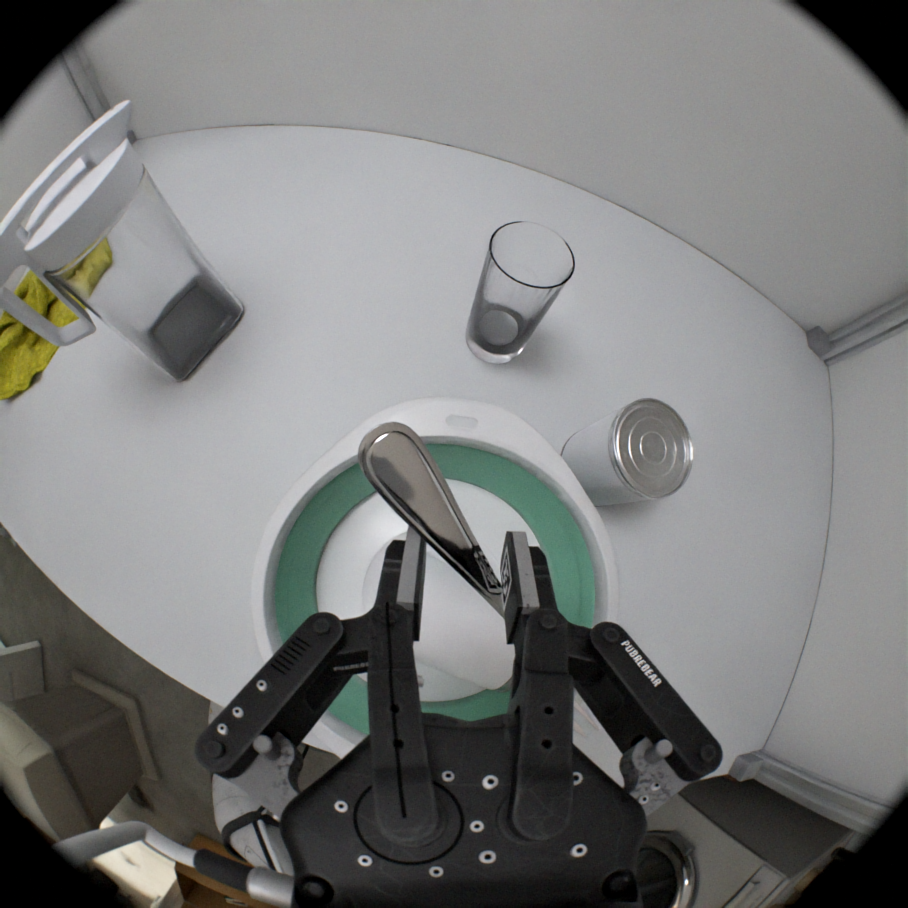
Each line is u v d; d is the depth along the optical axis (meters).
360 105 0.391
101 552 0.302
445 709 0.296
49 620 0.826
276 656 0.086
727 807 0.578
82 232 0.132
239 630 0.315
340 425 0.362
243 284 0.376
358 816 0.053
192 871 0.494
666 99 0.260
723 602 0.377
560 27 0.214
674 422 0.286
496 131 0.404
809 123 0.166
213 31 0.205
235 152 0.414
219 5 0.156
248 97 0.363
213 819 0.783
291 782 0.063
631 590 0.367
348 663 0.098
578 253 0.432
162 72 0.254
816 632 0.368
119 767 0.605
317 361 0.370
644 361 0.415
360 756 0.067
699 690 0.354
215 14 0.172
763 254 0.405
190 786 0.807
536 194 0.445
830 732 0.238
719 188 0.347
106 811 0.405
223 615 0.316
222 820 0.203
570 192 0.455
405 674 0.083
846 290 0.346
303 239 0.394
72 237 0.127
